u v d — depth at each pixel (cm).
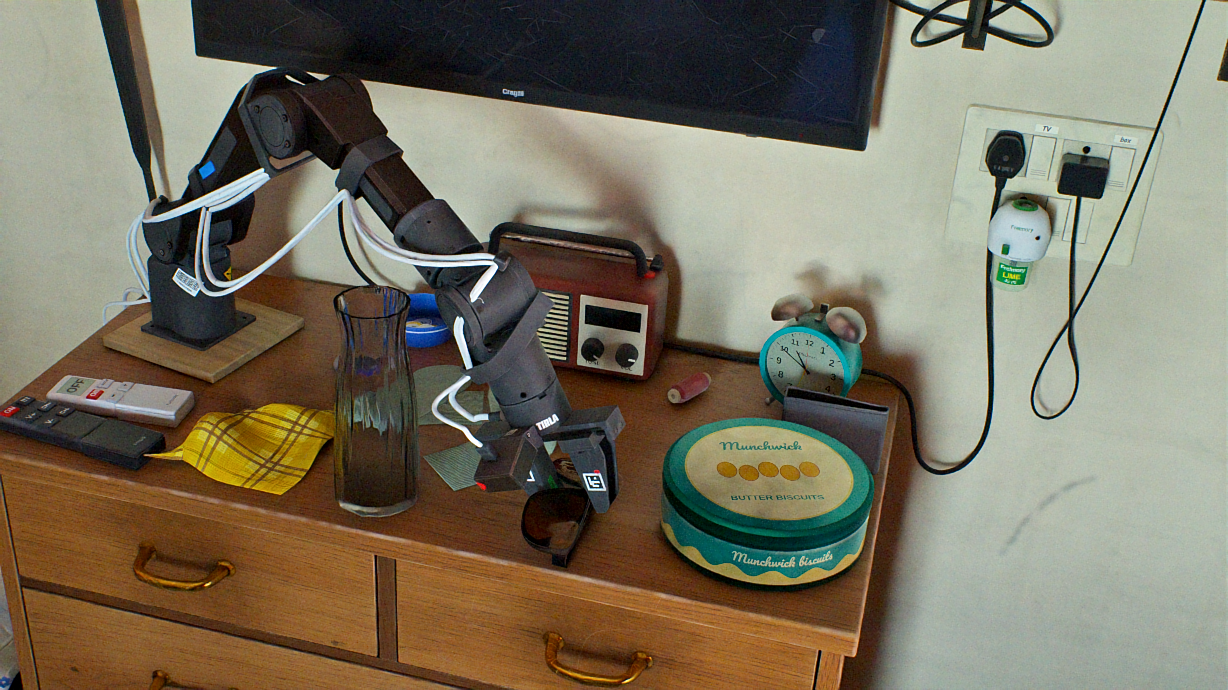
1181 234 142.9
